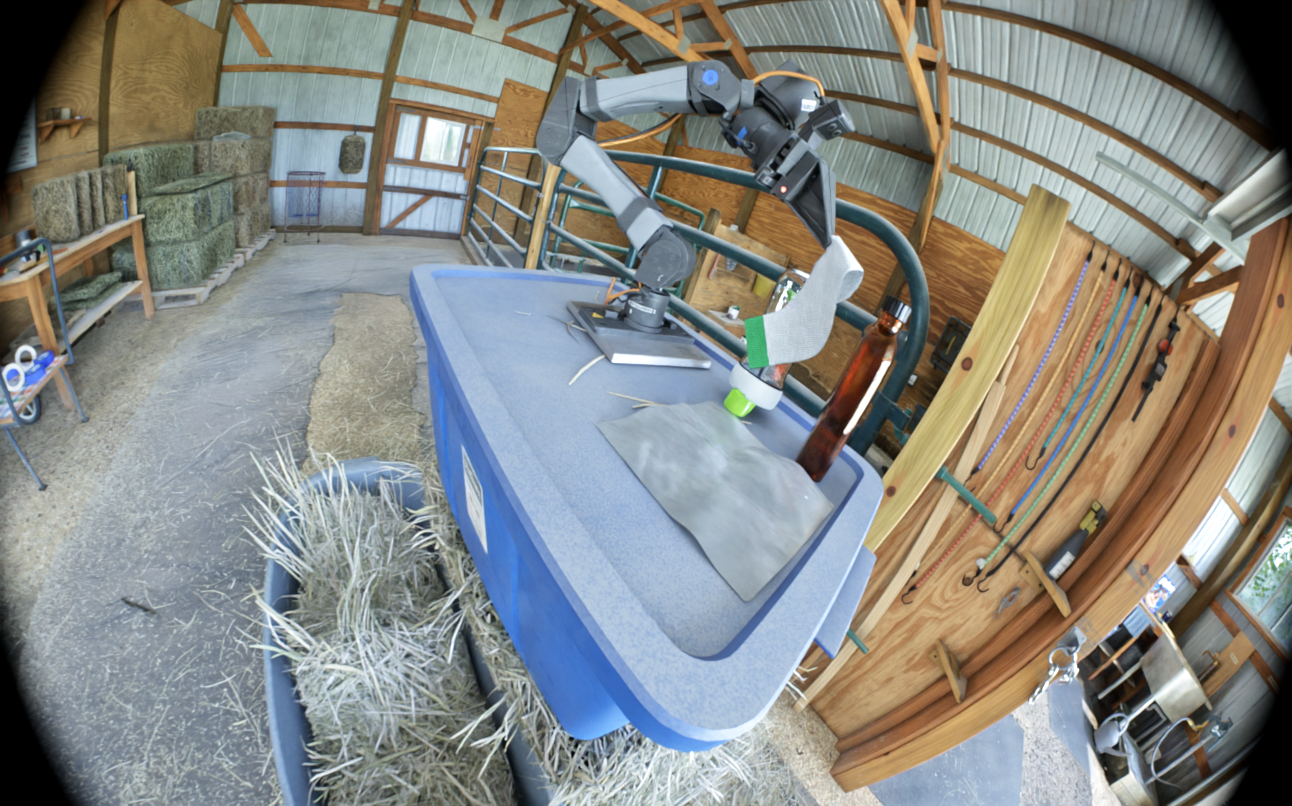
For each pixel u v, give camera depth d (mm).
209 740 270
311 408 1304
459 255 4022
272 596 435
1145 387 298
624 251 2906
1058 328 474
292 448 1094
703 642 187
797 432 482
